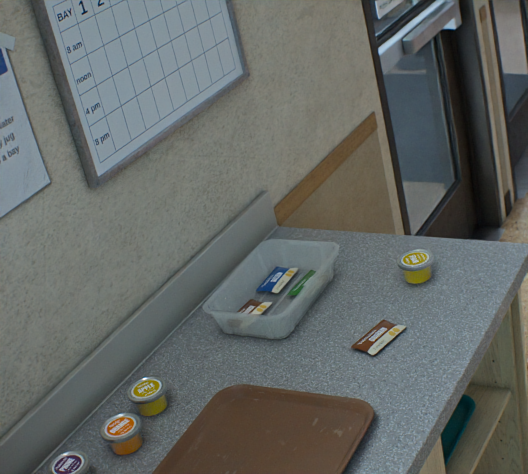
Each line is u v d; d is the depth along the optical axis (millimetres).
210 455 1556
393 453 1466
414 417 1534
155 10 1837
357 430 1532
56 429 1661
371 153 2749
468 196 3784
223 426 1621
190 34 1943
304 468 1476
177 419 1674
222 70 2053
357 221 2696
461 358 1650
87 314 1743
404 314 1820
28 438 1599
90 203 1732
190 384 1766
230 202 2134
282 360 1772
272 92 2259
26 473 1597
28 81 1571
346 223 2637
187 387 1759
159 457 1585
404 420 1533
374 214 2792
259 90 2208
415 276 1897
